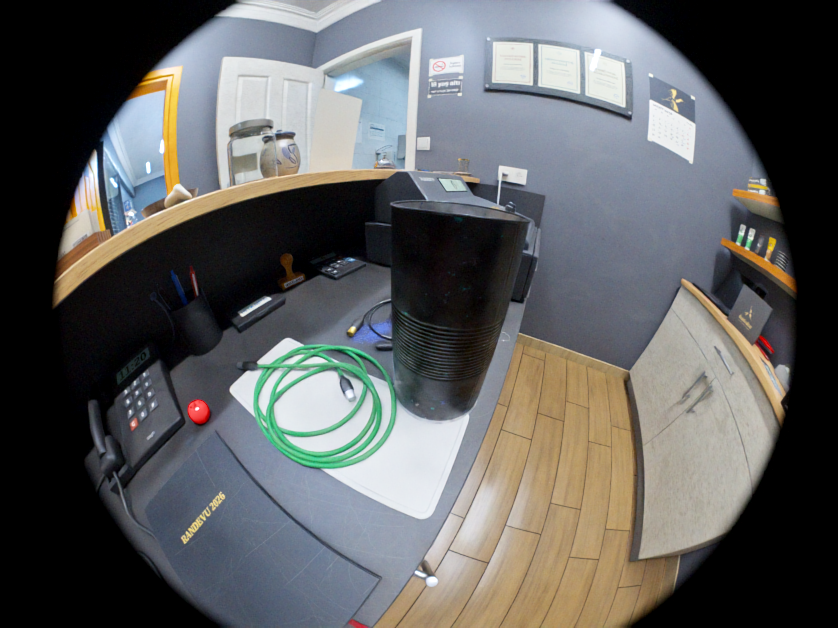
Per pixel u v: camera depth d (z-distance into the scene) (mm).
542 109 685
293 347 296
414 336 163
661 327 848
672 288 761
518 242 126
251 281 426
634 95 371
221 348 278
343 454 179
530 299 1290
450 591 372
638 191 662
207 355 260
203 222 272
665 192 568
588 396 1087
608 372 1216
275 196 400
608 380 1175
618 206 766
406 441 201
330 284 464
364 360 291
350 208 633
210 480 108
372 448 187
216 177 865
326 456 176
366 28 604
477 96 779
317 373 263
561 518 565
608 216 822
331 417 215
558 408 1037
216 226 302
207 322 258
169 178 563
